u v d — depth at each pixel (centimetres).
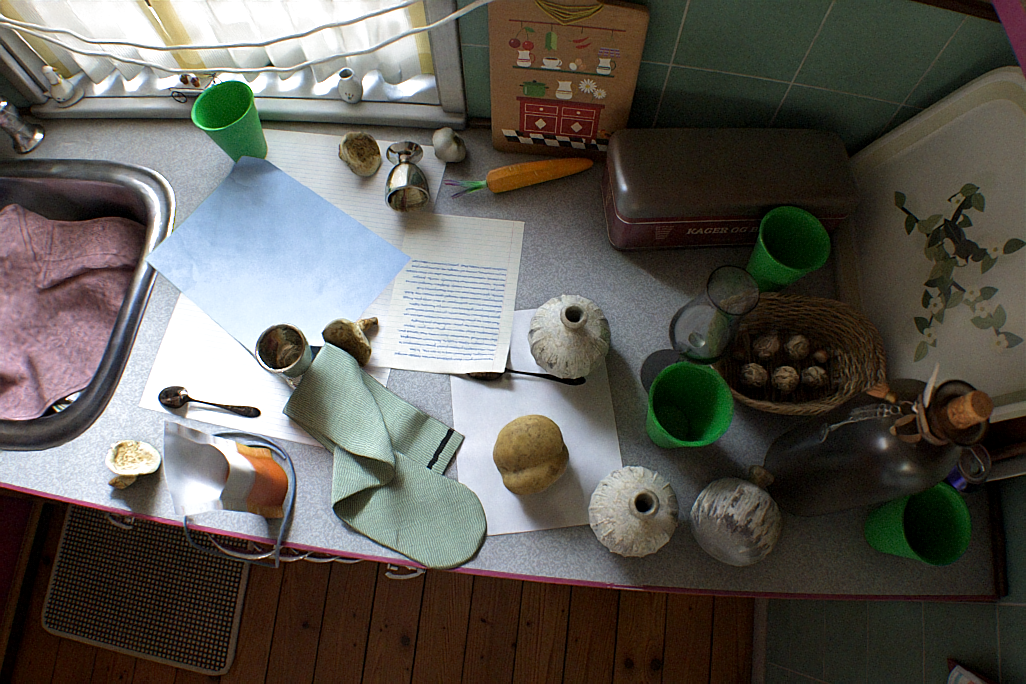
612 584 60.3
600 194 77.8
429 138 80.8
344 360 65.6
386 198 72.6
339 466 62.5
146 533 135.8
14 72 74.2
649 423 61.2
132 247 84.2
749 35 62.3
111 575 131.8
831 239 75.6
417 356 69.2
